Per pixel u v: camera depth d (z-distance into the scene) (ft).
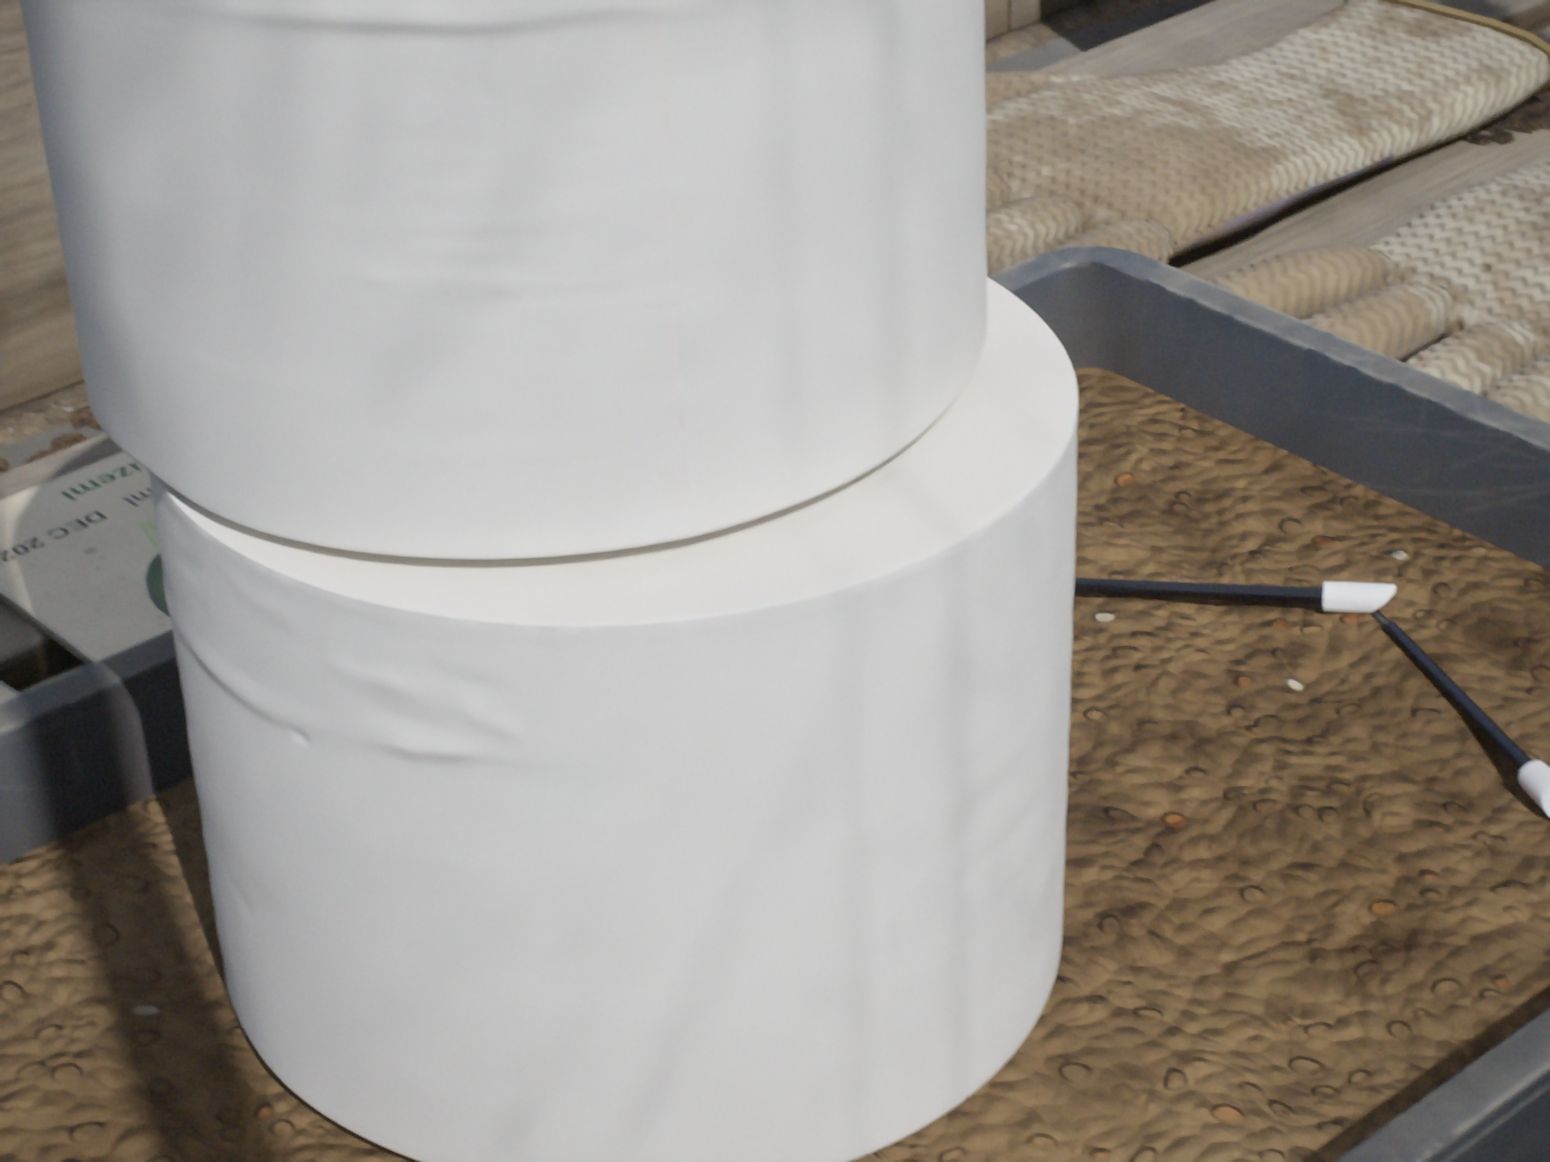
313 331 1.236
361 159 1.190
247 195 1.217
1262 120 2.616
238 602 1.322
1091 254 2.095
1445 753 1.693
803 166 1.234
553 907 1.320
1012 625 1.351
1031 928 1.463
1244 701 1.750
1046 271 2.075
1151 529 1.929
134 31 1.212
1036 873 1.451
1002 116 2.617
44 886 1.634
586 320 1.222
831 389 1.292
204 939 1.593
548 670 1.257
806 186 1.240
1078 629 1.822
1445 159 2.682
